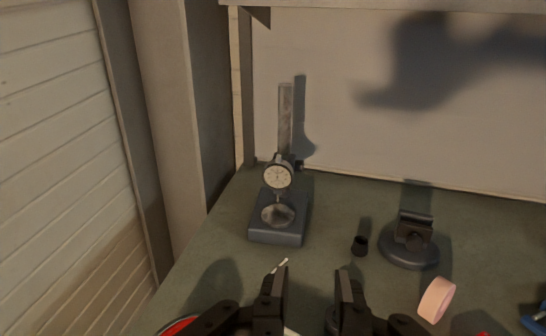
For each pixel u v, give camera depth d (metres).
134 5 0.767
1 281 0.592
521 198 0.837
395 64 0.738
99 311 0.849
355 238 0.674
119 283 0.912
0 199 0.571
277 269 0.207
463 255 0.678
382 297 0.597
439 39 0.693
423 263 0.638
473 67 0.699
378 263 0.662
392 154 0.834
